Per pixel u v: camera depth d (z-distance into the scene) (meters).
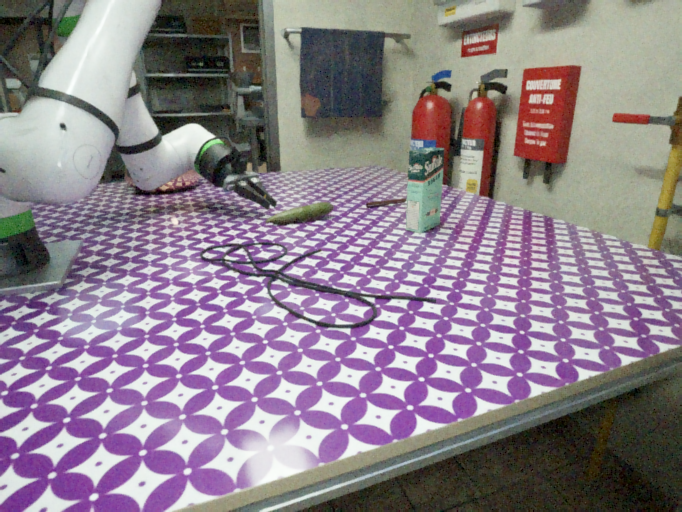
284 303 0.620
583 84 1.180
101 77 0.616
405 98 2.055
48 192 0.577
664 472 1.081
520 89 1.404
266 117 1.924
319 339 0.527
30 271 0.701
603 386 0.502
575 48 1.189
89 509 0.304
